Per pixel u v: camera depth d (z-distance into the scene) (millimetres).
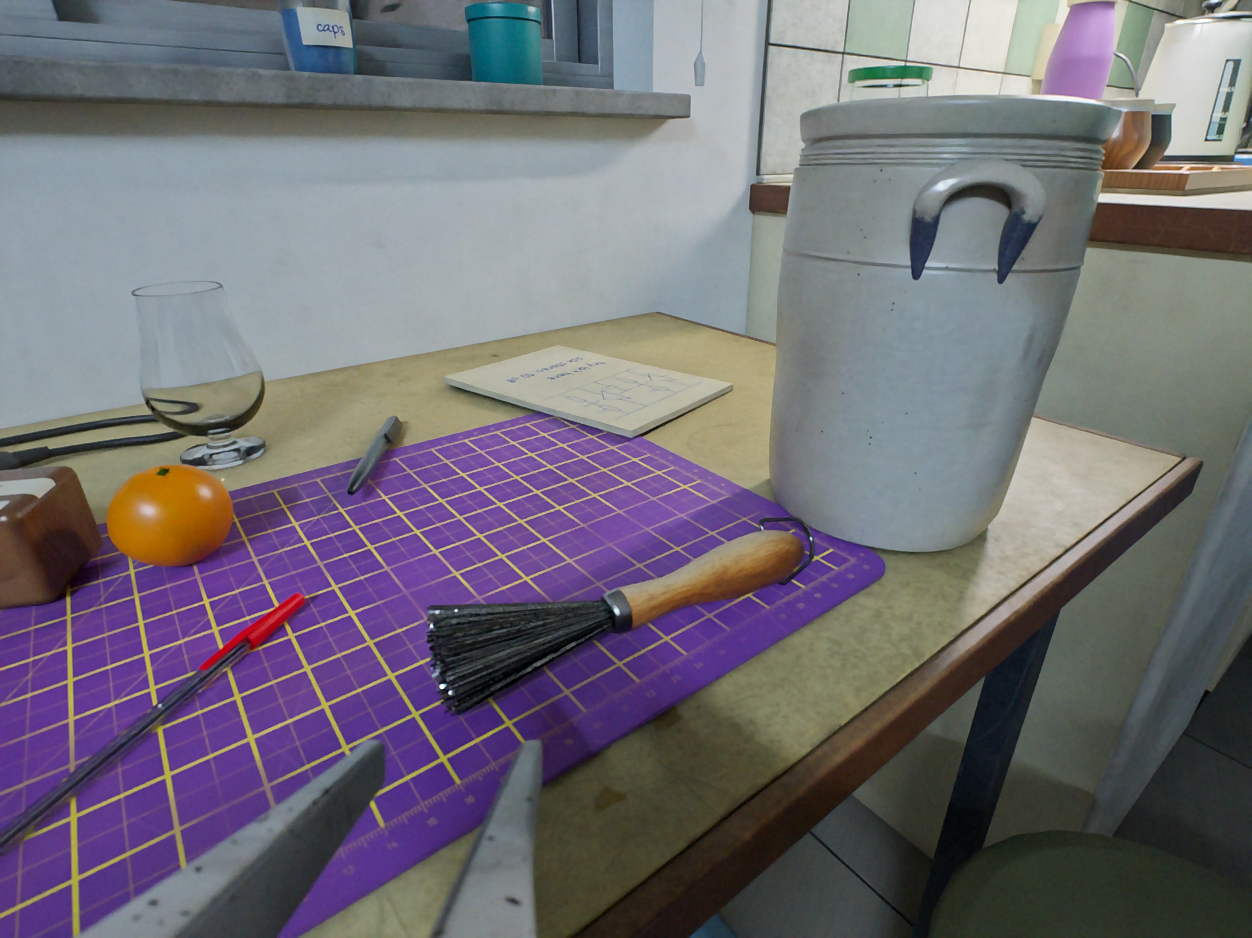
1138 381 624
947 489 329
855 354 315
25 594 303
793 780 227
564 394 557
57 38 519
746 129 874
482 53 658
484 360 678
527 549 353
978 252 280
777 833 222
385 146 617
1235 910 462
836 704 259
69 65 450
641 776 229
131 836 206
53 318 515
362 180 615
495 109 633
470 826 210
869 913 912
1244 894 474
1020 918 457
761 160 896
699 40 786
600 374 612
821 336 325
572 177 744
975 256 281
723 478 429
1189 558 629
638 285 850
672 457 458
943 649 288
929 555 353
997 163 260
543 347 721
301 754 234
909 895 934
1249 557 847
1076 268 302
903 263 289
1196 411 595
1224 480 599
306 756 233
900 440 321
